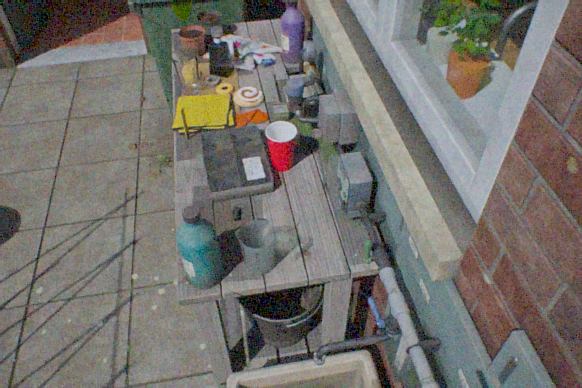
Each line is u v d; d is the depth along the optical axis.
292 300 1.782
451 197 0.974
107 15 4.000
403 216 1.027
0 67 3.454
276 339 1.592
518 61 0.706
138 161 2.778
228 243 1.280
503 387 0.745
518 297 0.707
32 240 2.382
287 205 1.370
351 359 1.445
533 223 0.644
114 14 4.010
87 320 2.078
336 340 1.511
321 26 1.545
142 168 2.725
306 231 1.304
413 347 0.966
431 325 1.009
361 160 1.245
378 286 1.453
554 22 0.621
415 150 1.073
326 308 1.402
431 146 1.082
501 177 0.705
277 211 1.355
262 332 1.578
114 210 2.510
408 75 1.122
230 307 1.771
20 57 3.556
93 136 2.929
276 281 1.197
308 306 1.719
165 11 2.162
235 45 1.908
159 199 2.559
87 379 1.901
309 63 1.657
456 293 0.896
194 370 1.918
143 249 2.333
